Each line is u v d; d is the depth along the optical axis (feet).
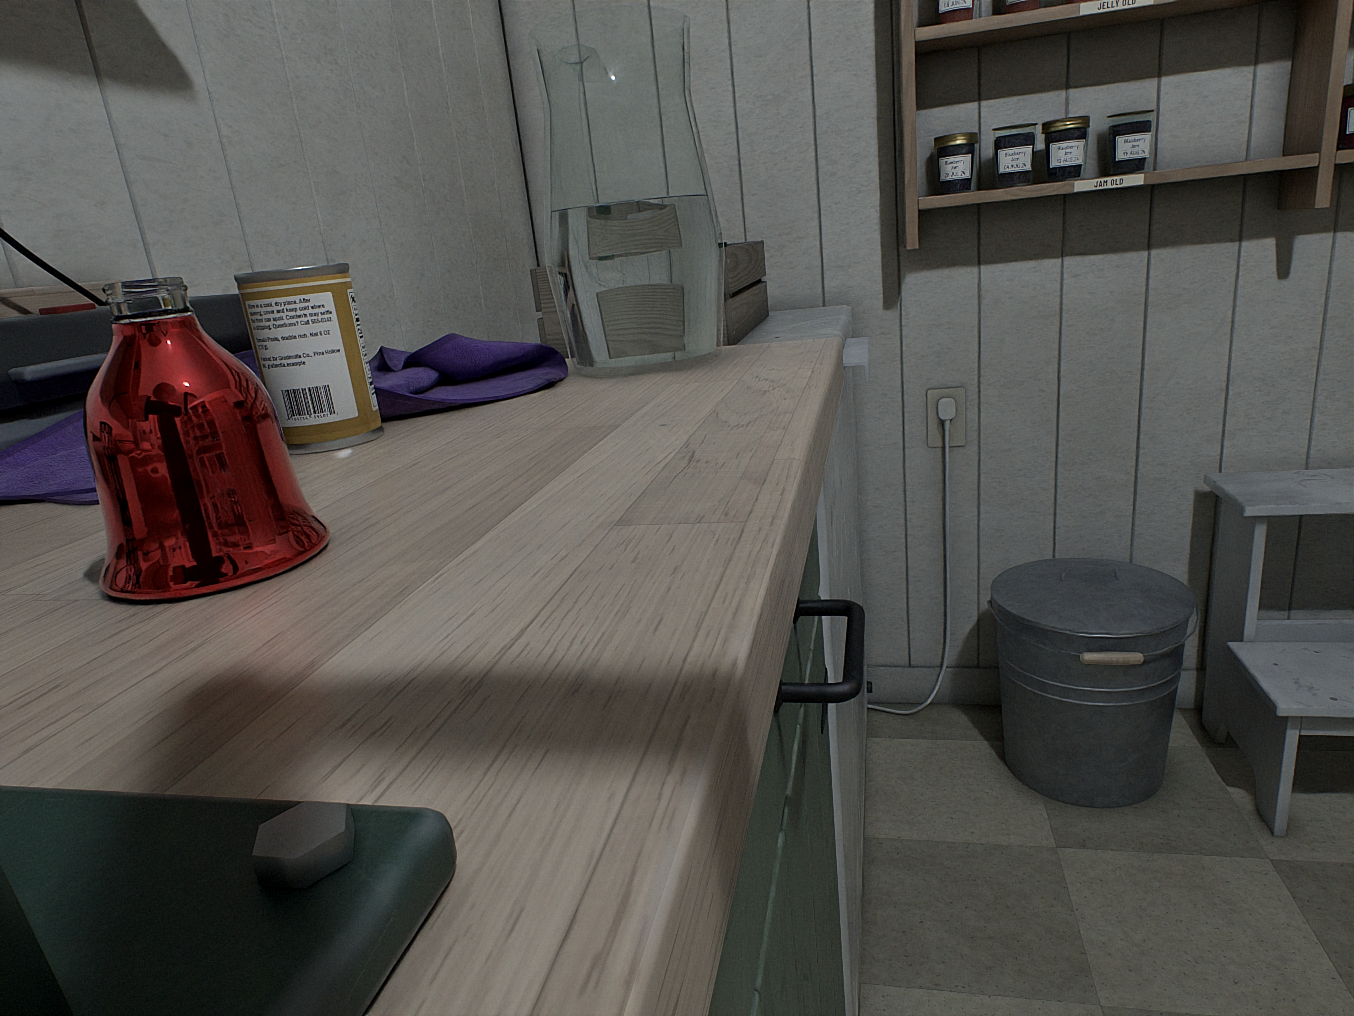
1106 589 4.761
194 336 0.829
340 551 0.908
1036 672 4.775
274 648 0.685
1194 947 3.919
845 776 3.231
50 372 1.578
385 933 0.343
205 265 2.901
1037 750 4.950
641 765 0.479
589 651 0.621
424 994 0.344
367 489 1.155
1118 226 4.923
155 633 0.742
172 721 0.586
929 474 5.600
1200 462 5.229
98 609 0.815
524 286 5.480
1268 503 4.541
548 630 0.663
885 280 5.278
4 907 0.270
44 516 1.202
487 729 0.533
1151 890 4.263
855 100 4.999
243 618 0.754
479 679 0.598
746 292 4.294
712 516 0.890
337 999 0.313
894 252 5.216
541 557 0.824
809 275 5.363
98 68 2.527
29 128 2.313
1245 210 4.768
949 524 5.677
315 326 1.385
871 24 4.861
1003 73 4.802
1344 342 4.869
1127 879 4.347
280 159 3.280
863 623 1.533
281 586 0.823
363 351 1.473
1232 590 4.963
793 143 5.142
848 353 3.751
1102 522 5.467
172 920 0.342
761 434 1.223
